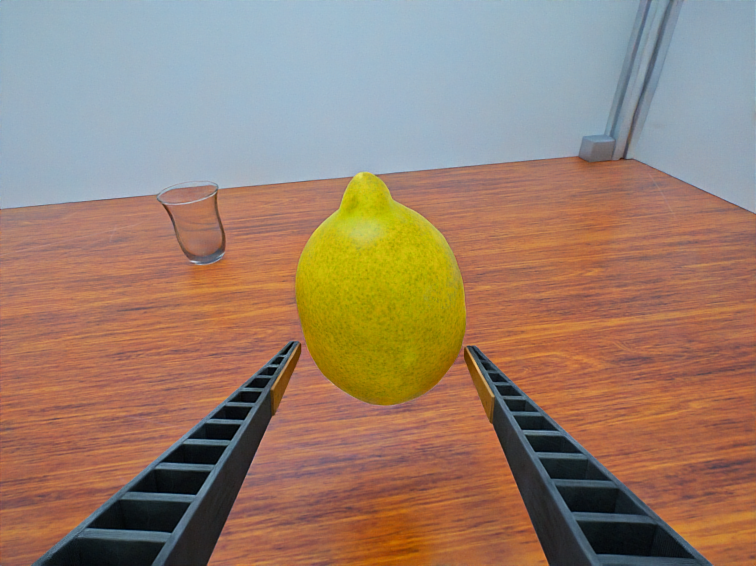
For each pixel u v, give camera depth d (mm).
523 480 104
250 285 443
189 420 299
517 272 437
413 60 621
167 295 436
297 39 588
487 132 695
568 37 629
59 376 344
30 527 241
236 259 492
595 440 269
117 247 534
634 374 313
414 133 682
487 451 266
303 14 572
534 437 110
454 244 494
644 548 81
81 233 576
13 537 237
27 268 500
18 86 580
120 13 548
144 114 618
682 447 262
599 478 96
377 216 150
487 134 697
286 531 232
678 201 561
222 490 96
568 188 618
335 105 643
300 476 259
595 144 690
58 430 298
